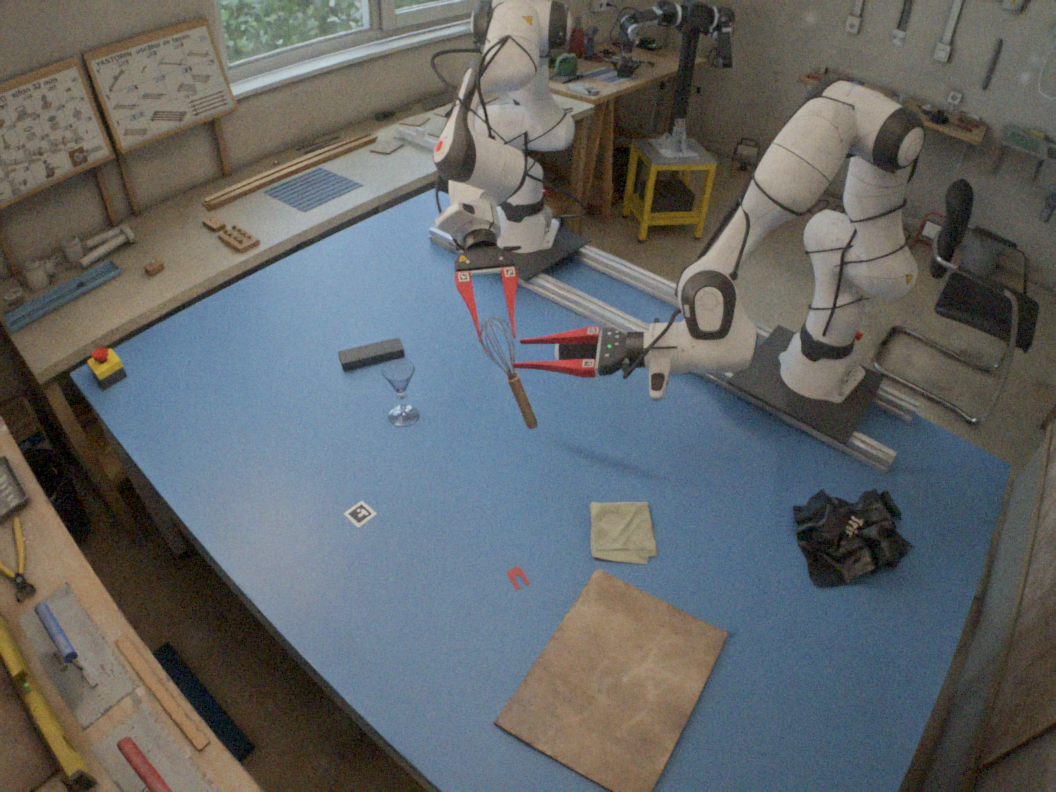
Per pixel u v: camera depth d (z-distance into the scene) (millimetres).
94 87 1712
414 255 1877
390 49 2569
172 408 1390
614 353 1106
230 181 2254
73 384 2170
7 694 850
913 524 1216
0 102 1510
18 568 1022
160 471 1255
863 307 1295
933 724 1630
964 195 2420
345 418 1389
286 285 1752
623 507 1220
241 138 2289
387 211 2073
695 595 1103
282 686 1704
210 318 1636
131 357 1514
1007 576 1814
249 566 1109
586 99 2947
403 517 1207
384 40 2754
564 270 1841
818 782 856
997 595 1812
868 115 921
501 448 1342
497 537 1182
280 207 2098
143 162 2023
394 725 920
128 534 1996
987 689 1462
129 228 2004
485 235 1211
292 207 2097
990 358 2921
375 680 972
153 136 1879
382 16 2575
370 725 920
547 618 1066
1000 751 1156
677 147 3314
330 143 2508
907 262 1136
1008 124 3165
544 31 1294
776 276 3348
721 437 1384
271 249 1919
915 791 1489
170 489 1224
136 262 1845
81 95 1682
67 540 1094
